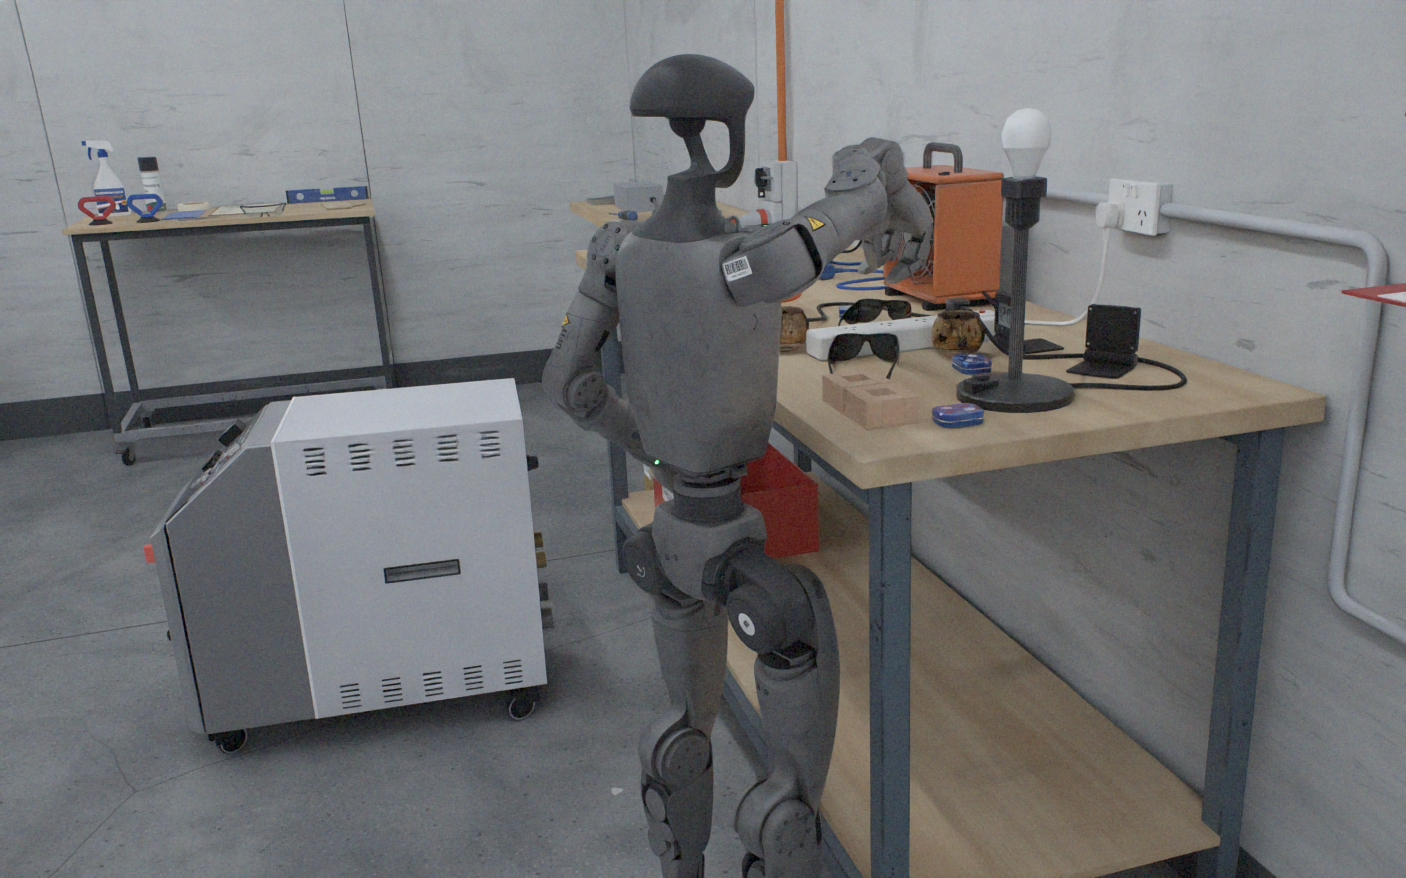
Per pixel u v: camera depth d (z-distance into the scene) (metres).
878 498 1.384
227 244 4.641
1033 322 1.944
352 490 2.241
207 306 4.683
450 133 4.774
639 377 1.446
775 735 1.506
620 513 3.059
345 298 4.831
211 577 2.234
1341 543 1.496
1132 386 1.549
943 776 1.864
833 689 1.502
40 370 4.569
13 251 4.429
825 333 1.769
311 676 2.332
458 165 4.818
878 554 1.406
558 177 4.952
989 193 2.035
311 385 4.772
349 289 4.826
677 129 1.345
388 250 4.829
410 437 2.236
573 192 4.989
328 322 4.838
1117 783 1.834
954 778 1.858
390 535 2.284
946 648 2.262
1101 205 1.813
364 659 2.347
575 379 1.503
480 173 4.852
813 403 1.550
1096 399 1.518
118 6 4.310
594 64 4.869
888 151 1.553
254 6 4.439
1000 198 2.044
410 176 4.774
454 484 2.282
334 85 4.596
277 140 4.590
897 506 1.384
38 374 4.571
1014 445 1.374
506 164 4.874
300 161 4.636
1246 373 1.609
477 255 4.942
